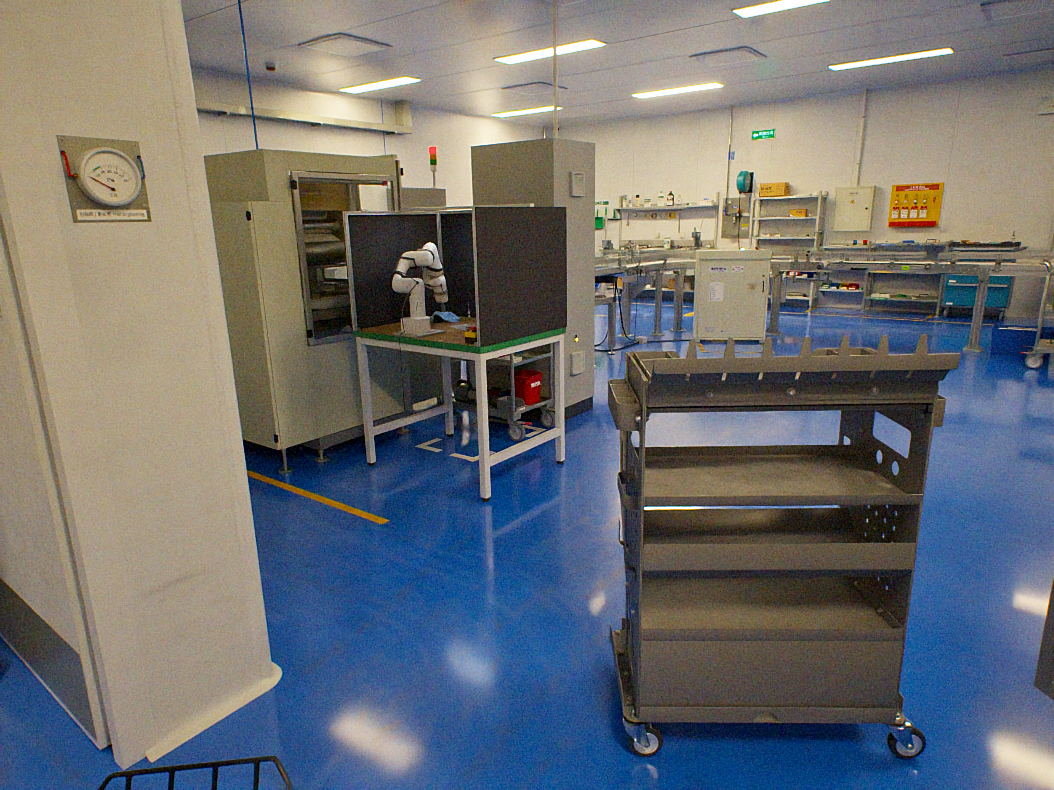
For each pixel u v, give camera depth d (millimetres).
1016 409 4830
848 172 9619
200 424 1849
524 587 2644
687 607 1849
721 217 10823
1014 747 1830
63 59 1498
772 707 1746
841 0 5352
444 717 1968
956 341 7309
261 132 7880
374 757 1831
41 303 1521
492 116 10868
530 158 4362
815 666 1720
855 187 9489
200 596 1919
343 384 4103
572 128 12078
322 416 4012
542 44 6429
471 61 7056
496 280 3237
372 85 8154
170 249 1725
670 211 11288
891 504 1605
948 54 7377
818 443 4211
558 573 2742
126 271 1651
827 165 9759
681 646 1714
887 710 1739
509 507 3375
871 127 9339
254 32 5861
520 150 4394
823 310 9805
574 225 4545
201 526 1892
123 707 1789
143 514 1762
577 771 1769
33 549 1884
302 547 3012
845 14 5736
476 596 2589
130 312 1671
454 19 5572
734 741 1859
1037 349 5941
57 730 1967
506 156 4470
